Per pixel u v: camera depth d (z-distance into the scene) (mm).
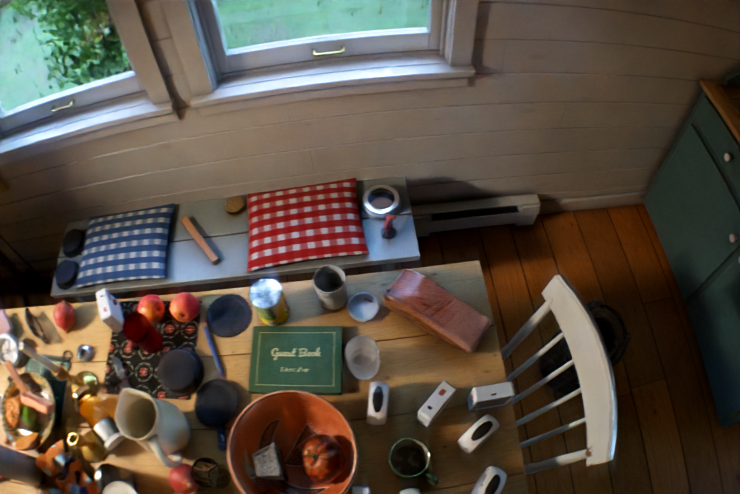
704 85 1478
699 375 1742
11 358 1044
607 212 2210
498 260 2087
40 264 2046
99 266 1541
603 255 2084
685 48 1385
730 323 1505
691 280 1780
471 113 1638
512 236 2153
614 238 2130
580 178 2025
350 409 1029
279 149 1684
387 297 1104
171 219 1693
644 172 2028
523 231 2162
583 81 1533
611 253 2088
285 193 1683
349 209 1640
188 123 1508
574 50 1411
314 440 921
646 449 1602
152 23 1153
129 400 870
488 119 1671
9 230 1797
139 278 1535
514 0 1242
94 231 1628
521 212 2058
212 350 1095
